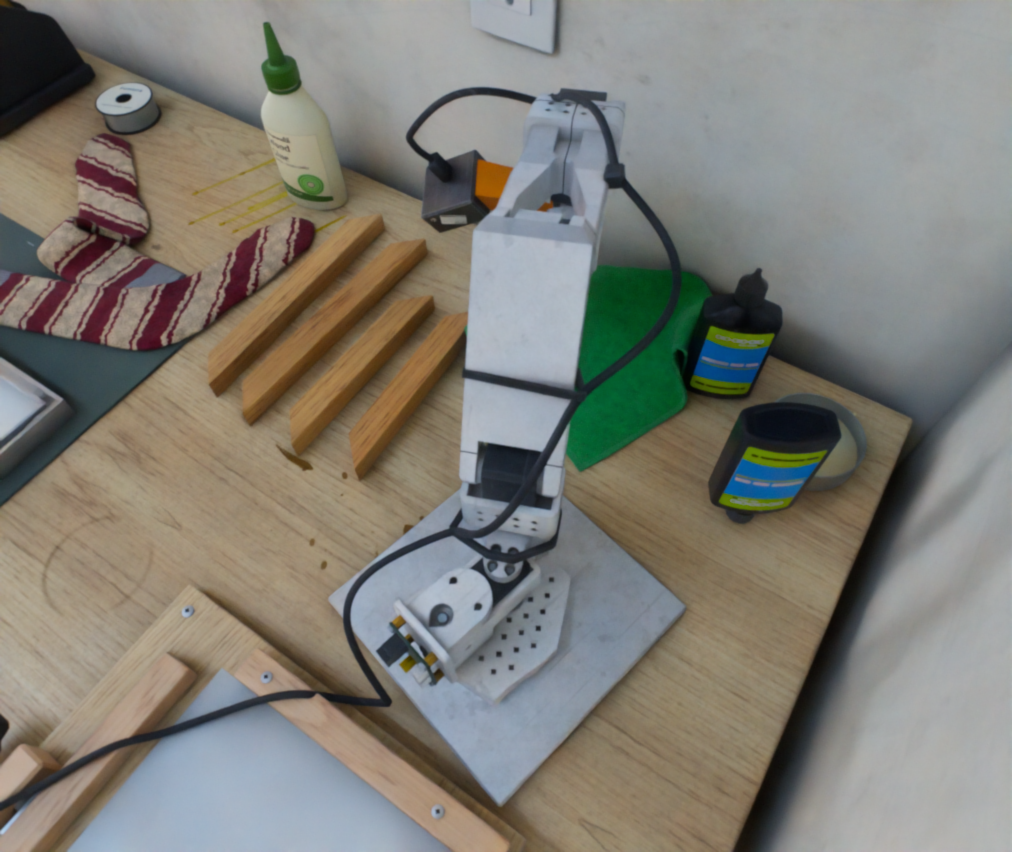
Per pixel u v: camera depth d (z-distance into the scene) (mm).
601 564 478
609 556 481
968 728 255
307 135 624
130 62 857
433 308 616
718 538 497
